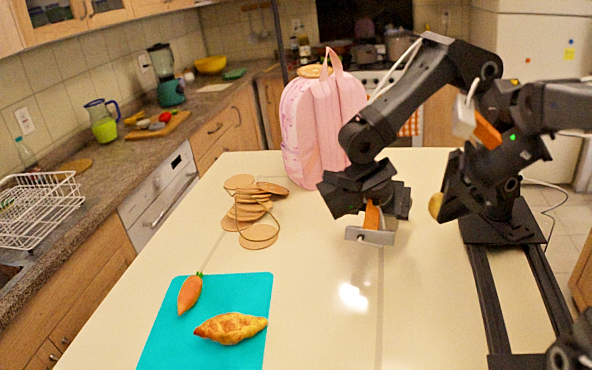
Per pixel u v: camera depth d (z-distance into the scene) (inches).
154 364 23.24
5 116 48.30
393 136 22.46
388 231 24.78
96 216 40.99
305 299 27.43
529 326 21.76
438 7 97.11
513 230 27.94
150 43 87.17
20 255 35.18
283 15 107.42
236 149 87.72
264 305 27.28
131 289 30.41
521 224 28.41
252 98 98.39
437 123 94.59
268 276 30.05
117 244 45.99
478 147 26.69
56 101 58.91
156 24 89.02
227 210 39.96
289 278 29.65
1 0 36.53
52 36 44.14
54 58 57.42
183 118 68.70
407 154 46.11
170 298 28.93
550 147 85.69
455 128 17.60
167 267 32.61
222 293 28.89
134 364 23.38
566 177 89.11
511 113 17.66
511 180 26.48
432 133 96.47
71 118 62.93
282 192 39.58
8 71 48.04
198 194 44.00
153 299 29.10
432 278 27.36
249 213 37.04
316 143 38.04
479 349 21.17
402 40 83.00
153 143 59.98
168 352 24.11
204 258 33.19
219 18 111.18
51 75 57.17
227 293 28.83
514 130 17.92
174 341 24.96
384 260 29.98
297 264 31.02
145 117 75.84
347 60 94.42
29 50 51.67
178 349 24.29
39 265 33.32
